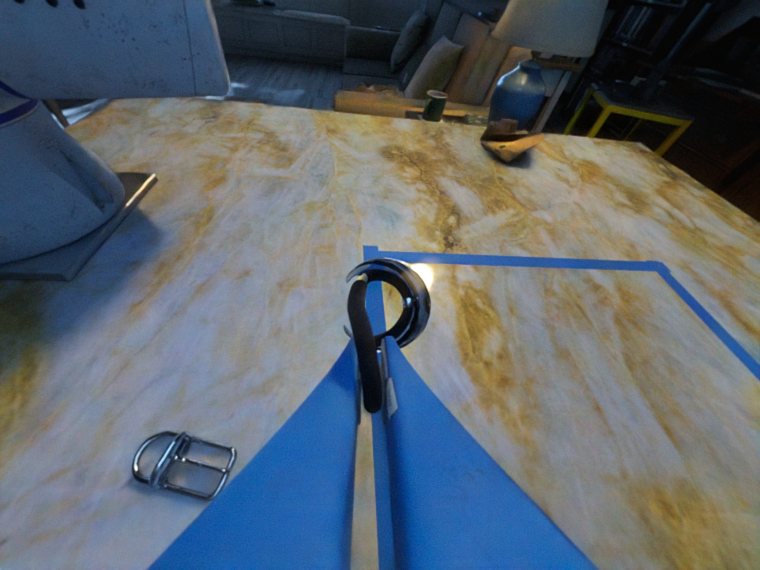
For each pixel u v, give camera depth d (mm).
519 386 265
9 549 165
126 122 520
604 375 282
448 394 253
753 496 225
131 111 551
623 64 2971
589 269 388
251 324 277
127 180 388
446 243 391
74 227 301
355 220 403
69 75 228
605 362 292
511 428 239
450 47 1433
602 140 735
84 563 164
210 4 225
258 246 348
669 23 2403
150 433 209
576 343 304
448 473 55
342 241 371
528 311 326
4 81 219
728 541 204
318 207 413
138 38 219
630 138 2082
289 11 3486
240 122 572
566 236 433
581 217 474
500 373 271
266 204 405
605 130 2975
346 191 449
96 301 275
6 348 238
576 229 449
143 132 502
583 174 586
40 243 284
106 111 540
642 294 366
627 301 355
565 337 308
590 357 294
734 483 230
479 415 243
